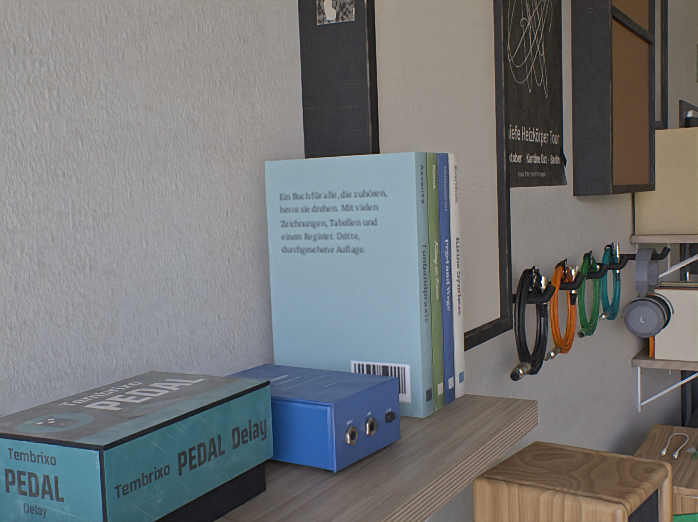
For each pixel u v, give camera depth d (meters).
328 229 0.716
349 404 0.565
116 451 0.410
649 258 2.031
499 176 1.199
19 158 0.576
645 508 0.905
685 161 2.244
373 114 0.848
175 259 0.713
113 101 0.651
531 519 0.873
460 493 1.269
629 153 1.959
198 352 0.740
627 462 0.943
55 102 0.603
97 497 0.407
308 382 0.613
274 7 0.837
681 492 1.749
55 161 0.603
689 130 2.233
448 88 1.036
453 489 0.569
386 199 0.686
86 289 0.628
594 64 1.762
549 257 1.662
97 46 0.637
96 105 0.636
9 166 0.570
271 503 0.511
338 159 0.705
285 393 0.582
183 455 0.455
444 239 0.721
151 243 0.688
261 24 0.818
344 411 0.561
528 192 1.544
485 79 1.143
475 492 0.910
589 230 1.934
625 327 2.278
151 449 0.432
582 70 1.774
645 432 2.527
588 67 1.768
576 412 1.845
